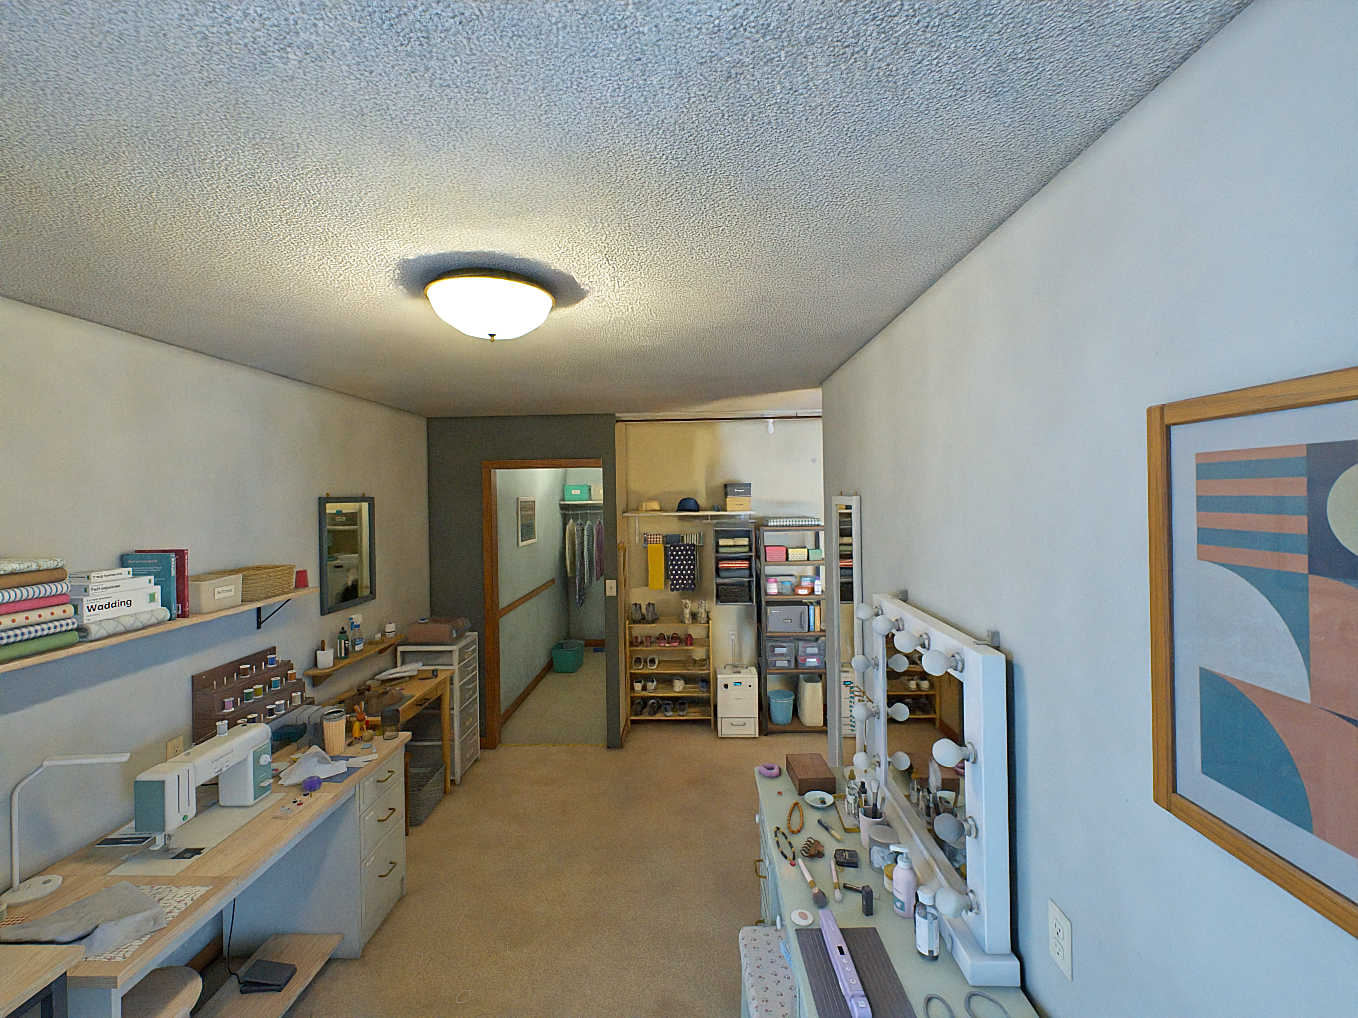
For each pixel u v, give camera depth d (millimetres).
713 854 3001
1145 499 921
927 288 1751
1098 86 881
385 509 3732
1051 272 1153
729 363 2712
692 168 1084
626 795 3607
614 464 4282
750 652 4888
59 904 1606
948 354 1627
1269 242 716
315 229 1301
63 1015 1280
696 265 1543
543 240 1377
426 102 891
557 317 1970
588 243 1397
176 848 1835
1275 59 705
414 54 794
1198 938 837
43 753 1768
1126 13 746
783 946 1762
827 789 2096
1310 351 671
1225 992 795
